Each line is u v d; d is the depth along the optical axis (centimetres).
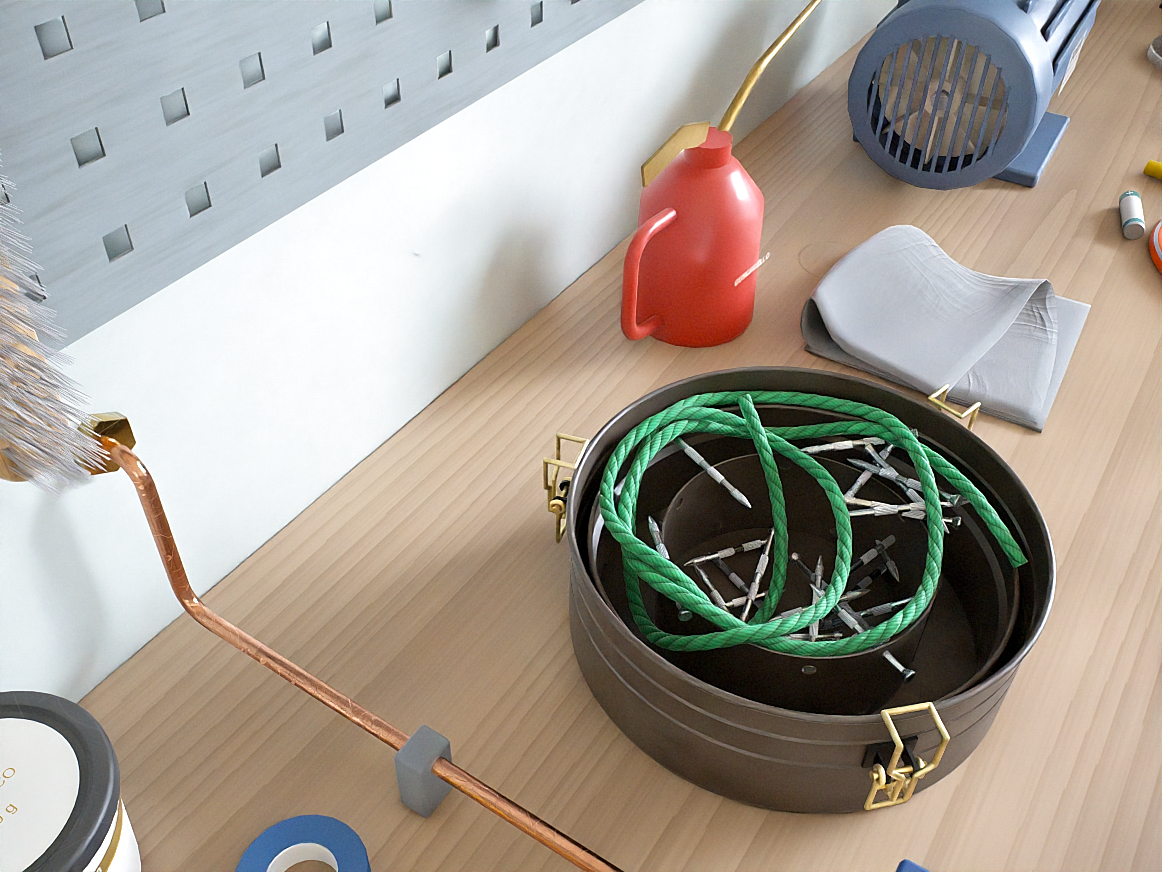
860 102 80.4
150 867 43.7
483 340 68.0
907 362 67.3
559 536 53.3
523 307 70.7
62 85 35.5
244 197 44.1
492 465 61.2
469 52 52.8
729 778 44.8
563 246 72.1
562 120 65.9
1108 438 63.7
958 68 75.2
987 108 75.7
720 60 81.7
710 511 55.7
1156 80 100.5
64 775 38.7
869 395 55.6
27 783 38.4
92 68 36.2
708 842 44.8
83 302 39.4
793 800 44.7
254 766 47.1
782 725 41.4
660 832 45.1
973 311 71.4
